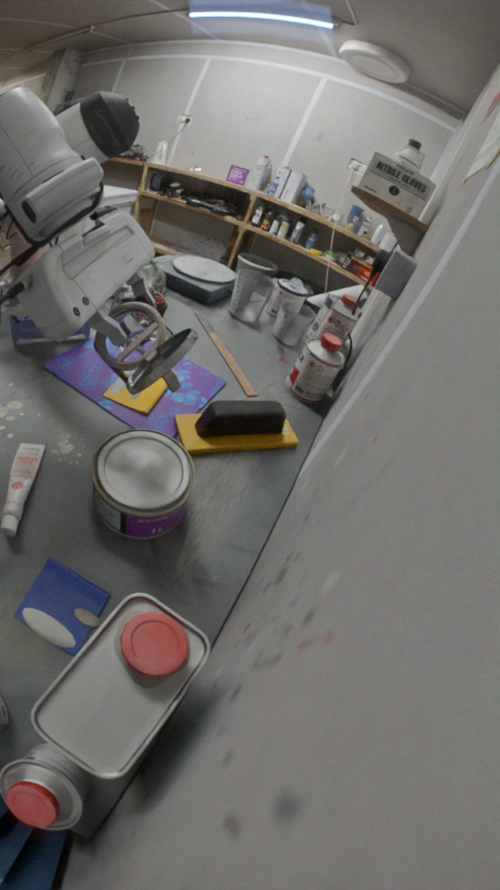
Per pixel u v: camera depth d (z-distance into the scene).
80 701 0.128
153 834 0.082
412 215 0.559
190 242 2.959
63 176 0.161
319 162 2.028
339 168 2.003
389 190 0.544
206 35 1.227
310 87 1.542
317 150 1.958
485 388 0.103
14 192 0.176
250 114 1.888
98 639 0.156
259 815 0.057
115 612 0.167
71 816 0.102
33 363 0.480
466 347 0.137
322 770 0.059
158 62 1.587
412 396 0.189
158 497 0.345
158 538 0.377
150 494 0.344
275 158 2.130
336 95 1.529
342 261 2.429
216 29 1.091
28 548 0.306
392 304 0.543
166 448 0.391
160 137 2.253
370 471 0.195
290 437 0.555
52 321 0.226
